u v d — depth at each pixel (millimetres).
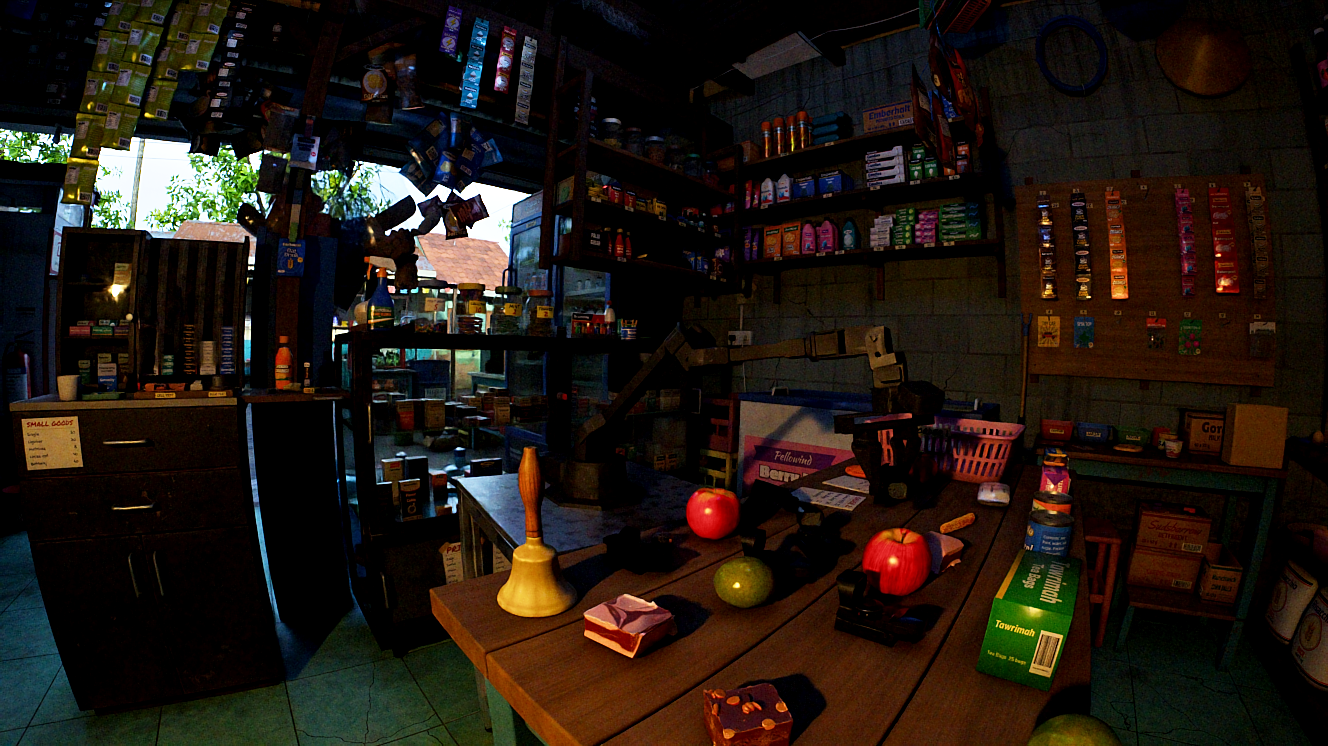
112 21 683
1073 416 1665
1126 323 1470
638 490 1011
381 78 1654
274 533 1384
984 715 254
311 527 1486
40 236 1445
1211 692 796
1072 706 237
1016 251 1827
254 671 962
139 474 793
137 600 752
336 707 1023
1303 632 668
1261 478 856
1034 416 1792
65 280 784
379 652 1333
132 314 919
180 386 894
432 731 1023
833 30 2040
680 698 310
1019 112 1738
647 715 293
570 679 327
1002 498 711
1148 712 832
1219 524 1166
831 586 492
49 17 645
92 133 723
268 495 1375
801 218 2638
